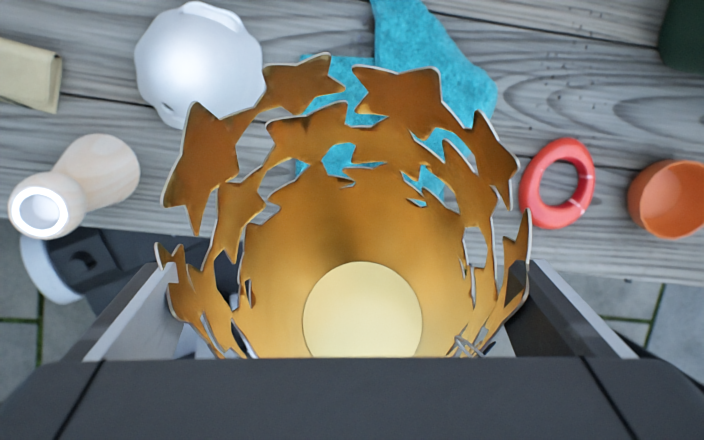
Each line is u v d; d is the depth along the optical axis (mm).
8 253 1352
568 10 530
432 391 75
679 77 563
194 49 372
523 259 143
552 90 548
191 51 370
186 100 379
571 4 529
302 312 320
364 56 514
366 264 328
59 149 499
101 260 1173
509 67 536
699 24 488
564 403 73
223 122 161
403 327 314
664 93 565
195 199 166
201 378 78
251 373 79
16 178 501
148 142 508
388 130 194
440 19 515
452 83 500
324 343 315
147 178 516
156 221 528
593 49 543
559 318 115
